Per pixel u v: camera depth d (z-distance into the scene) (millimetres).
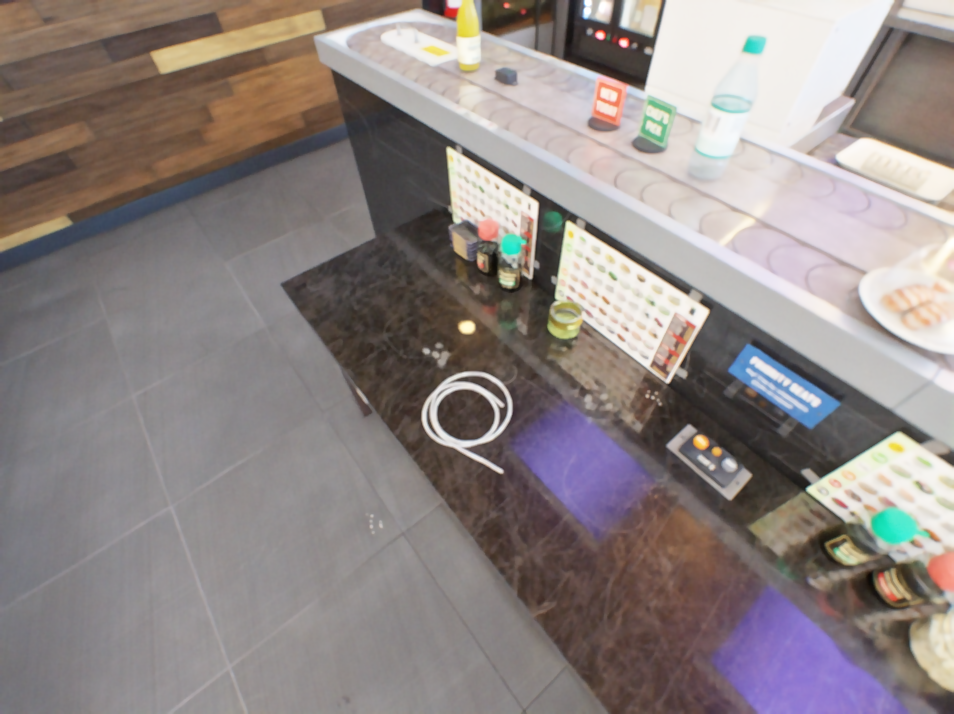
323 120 2950
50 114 2087
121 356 1935
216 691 1183
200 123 2510
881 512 594
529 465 801
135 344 1977
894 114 2351
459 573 1352
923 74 2180
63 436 1693
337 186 2733
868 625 628
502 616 1277
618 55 3501
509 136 890
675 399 876
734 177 775
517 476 789
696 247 665
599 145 875
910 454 576
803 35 808
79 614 1306
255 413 1731
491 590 1320
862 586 659
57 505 1520
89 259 2375
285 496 1520
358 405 1638
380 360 960
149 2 2065
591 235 861
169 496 1530
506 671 1195
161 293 2182
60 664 1227
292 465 1591
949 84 2125
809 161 802
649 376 912
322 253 2331
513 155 890
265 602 1317
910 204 713
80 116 2163
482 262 1075
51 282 2267
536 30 3631
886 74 2292
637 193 758
